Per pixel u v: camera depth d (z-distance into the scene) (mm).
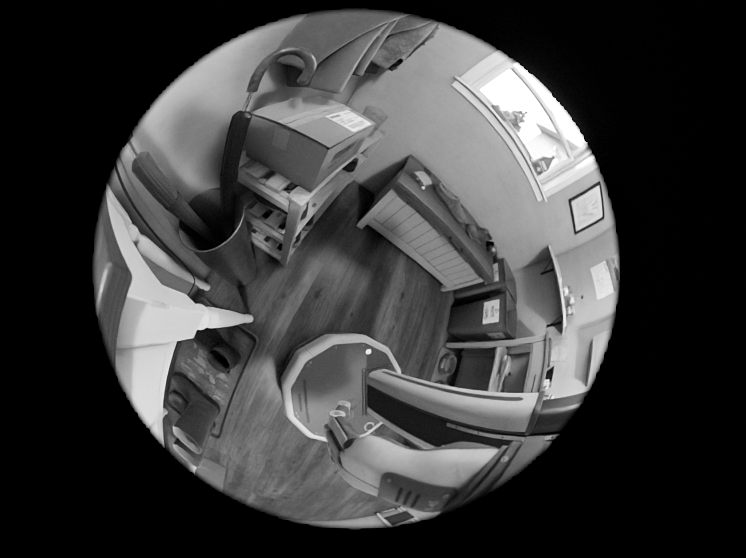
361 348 610
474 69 203
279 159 348
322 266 899
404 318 1042
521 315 900
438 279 1187
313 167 345
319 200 681
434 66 305
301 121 281
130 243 68
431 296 1214
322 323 812
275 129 268
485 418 161
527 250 915
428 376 1000
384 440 58
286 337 713
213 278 621
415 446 658
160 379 59
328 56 155
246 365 562
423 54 254
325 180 459
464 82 307
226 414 413
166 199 159
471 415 192
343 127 341
